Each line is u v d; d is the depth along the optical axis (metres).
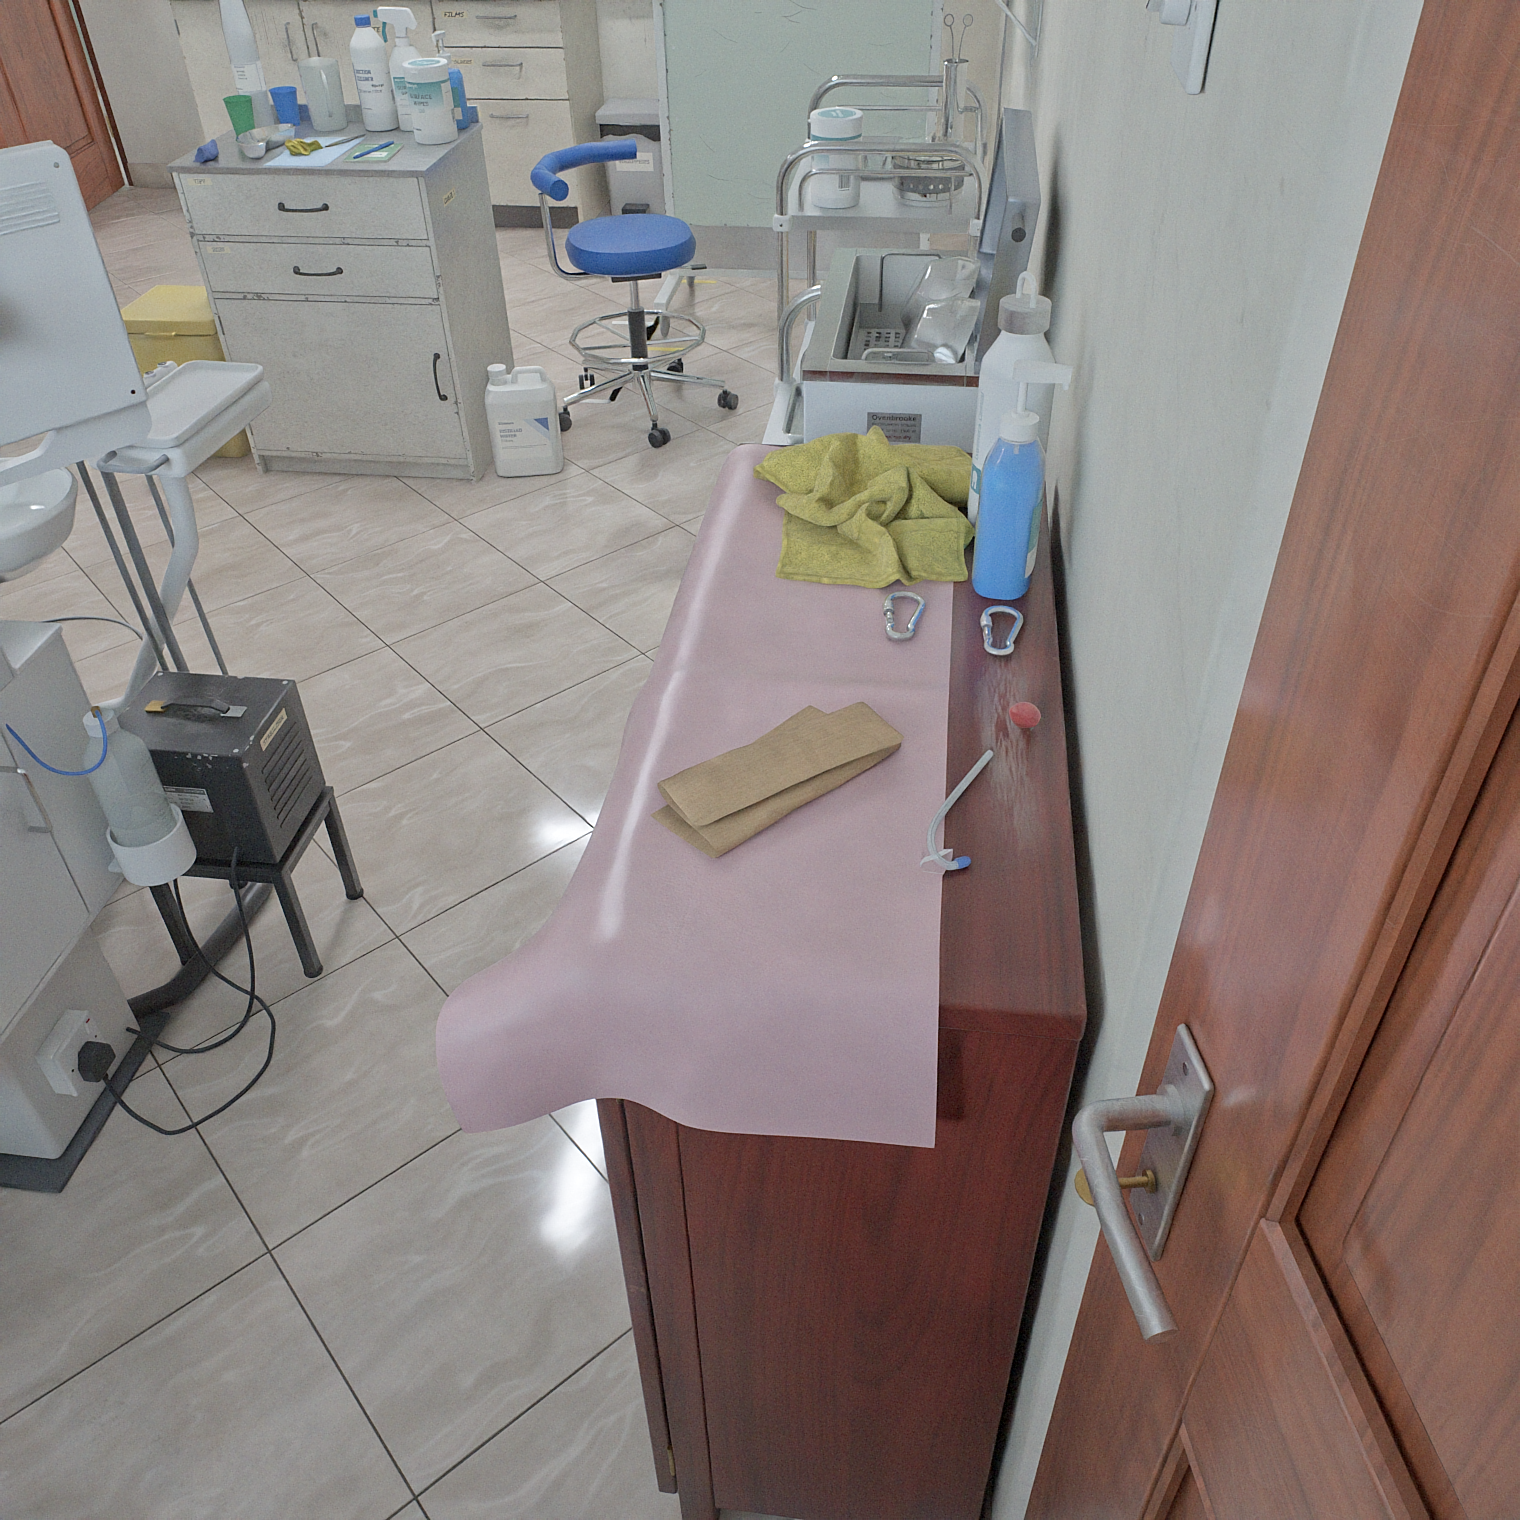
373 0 4.721
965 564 1.283
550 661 2.817
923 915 0.909
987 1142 0.940
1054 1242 1.035
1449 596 0.414
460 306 3.270
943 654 1.160
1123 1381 0.815
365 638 2.902
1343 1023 0.510
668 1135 0.989
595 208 5.296
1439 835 0.433
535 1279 1.702
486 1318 1.662
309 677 2.789
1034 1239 1.009
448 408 3.345
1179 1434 0.719
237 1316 1.670
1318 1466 0.551
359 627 2.938
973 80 5.094
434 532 3.276
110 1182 1.828
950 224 2.619
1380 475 0.448
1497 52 0.372
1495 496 0.387
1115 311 1.058
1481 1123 0.425
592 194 5.238
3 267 1.420
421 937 2.185
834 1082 0.873
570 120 4.887
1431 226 0.409
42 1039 1.782
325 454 3.481
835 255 1.975
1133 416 0.922
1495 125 0.375
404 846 2.363
